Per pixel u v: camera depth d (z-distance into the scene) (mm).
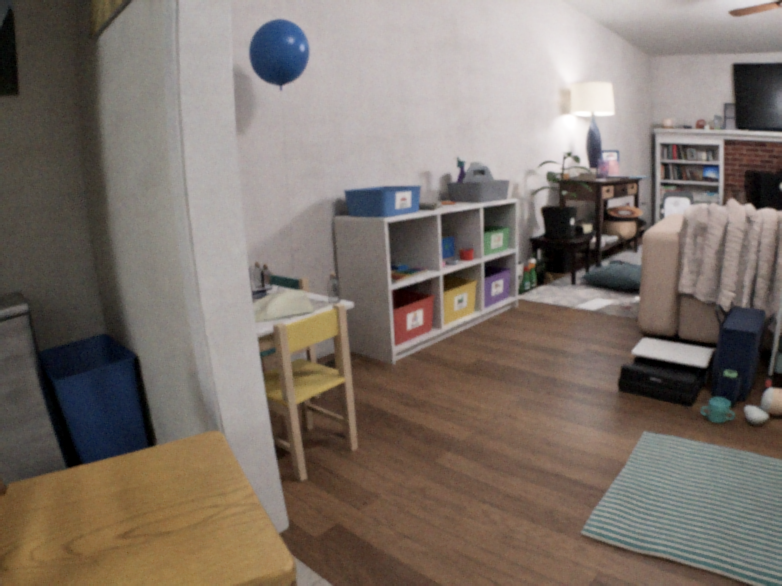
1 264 1441
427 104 2944
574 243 3630
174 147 992
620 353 2405
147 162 1142
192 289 1061
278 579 585
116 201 1375
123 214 1345
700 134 5716
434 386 2197
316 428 1881
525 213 3954
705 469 1386
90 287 1710
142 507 715
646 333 2510
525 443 1693
